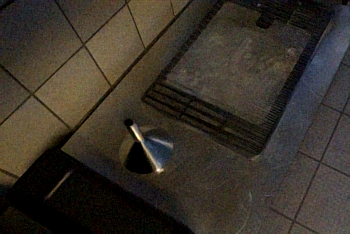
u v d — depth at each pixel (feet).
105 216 1.656
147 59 2.437
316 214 2.577
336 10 2.759
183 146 2.103
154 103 2.253
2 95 1.680
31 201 1.592
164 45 2.509
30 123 1.932
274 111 2.254
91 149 2.072
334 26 2.668
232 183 1.995
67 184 1.730
